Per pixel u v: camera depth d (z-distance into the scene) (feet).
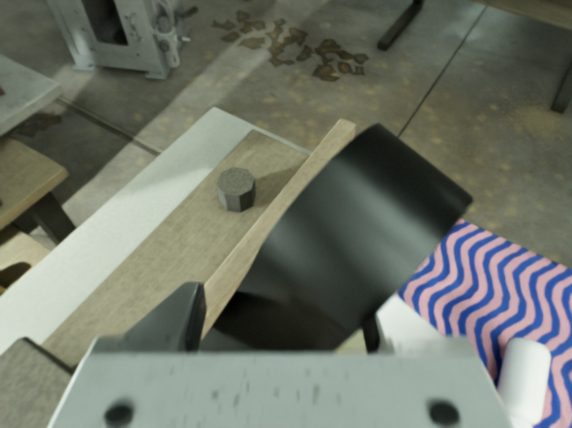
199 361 0.329
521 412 1.084
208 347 0.528
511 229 5.025
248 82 6.499
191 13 6.631
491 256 1.449
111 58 6.331
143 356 0.333
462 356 0.336
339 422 0.288
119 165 5.478
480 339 1.287
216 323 0.510
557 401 1.194
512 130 5.996
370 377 0.318
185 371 0.321
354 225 0.374
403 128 6.015
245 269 1.094
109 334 1.229
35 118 5.941
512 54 7.032
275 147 1.671
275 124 5.978
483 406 0.300
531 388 1.100
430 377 0.319
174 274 1.343
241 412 0.293
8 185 2.182
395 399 0.303
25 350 0.959
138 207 1.554
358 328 0.387
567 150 5.788
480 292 1.382
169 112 6.075
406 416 0.292
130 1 5.553
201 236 1.426
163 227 1.444
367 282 0.371
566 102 6.158
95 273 1.398
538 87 6.551
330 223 0.379
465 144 5.821
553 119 6.141
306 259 0.392
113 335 1.227
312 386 0.311
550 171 5.564
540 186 5.414
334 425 0.286
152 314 0.452
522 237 4.963
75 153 5.581
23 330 1.285
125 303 1.284
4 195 2.145
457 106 6.270
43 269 1.403
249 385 0.311
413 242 0.366
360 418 0.291
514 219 5.109
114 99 6.207
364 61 6.861
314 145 5.757
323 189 0.382
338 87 6.473
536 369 1.118
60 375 0.929
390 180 0.386
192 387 0.310
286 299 0.436
